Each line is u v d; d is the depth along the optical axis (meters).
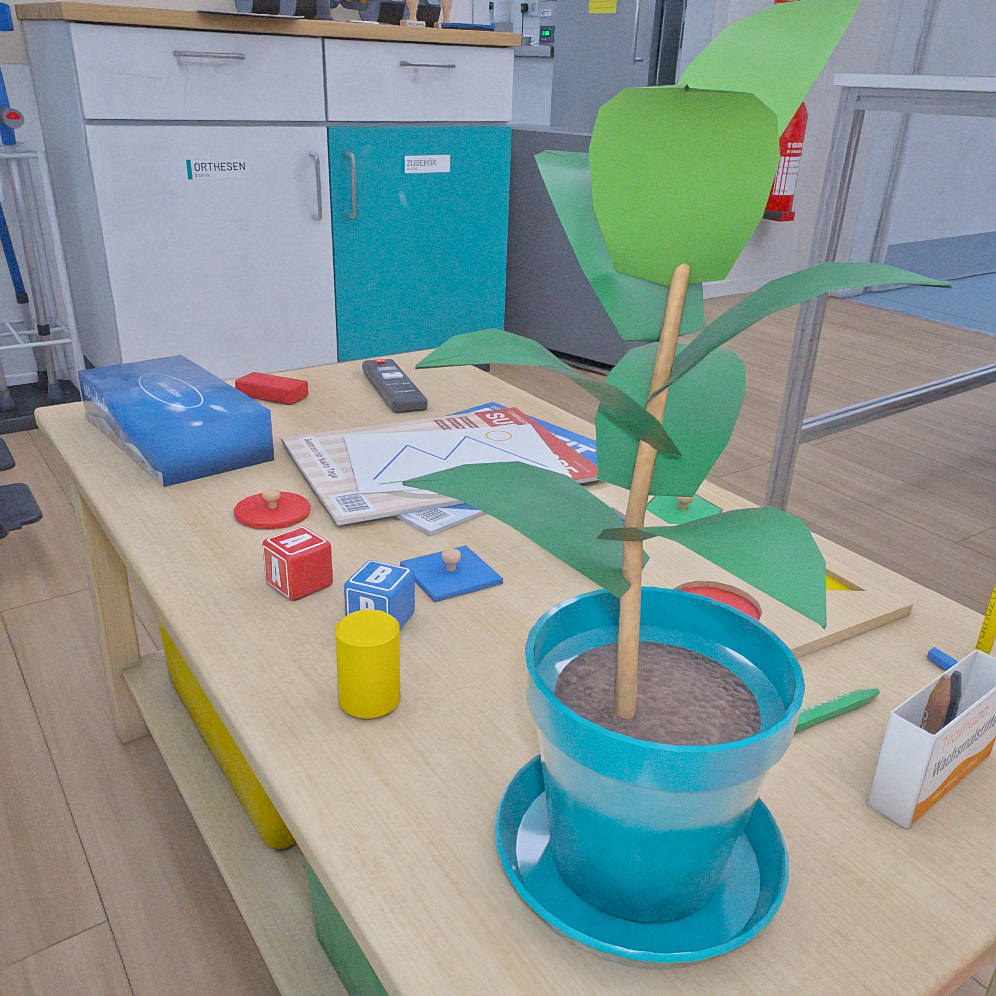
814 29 0.322
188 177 1.984
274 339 2.234
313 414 1.063
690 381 0.406
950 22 3.508
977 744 0.539
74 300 2.342
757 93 0.324
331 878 0.470
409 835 0.492
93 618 1.479
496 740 0.563
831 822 0.513
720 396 0.395
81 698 1.298
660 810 0.395
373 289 2.336
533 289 2.801
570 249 2.670
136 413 0.892
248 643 0.646
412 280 2.391
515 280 2.834
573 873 0.449
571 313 2.739
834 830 0.508
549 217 2.682
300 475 0.907
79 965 0.927
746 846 0.491
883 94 1.462
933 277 4.099
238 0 2.282
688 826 0.401
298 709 0.583
